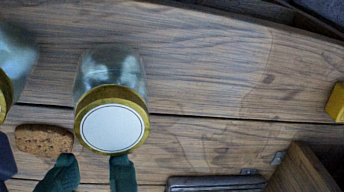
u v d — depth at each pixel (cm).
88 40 28.1
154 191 43.6
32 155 35.0
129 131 22.6
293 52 33.8
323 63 35.8
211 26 29.8
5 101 19.0
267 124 40.0
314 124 42.6
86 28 27.3
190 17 28.8
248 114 38.1
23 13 25.0
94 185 40.4
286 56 33.9
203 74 33.1
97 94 21.2
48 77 29.4
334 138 46.0
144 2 27.2
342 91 36.7
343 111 36.9
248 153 42.8
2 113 19.4
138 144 23.7
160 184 43.4
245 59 33.0
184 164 41.2
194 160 41.1
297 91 37.6
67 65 29.1
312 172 38.0
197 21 29.2
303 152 40.8
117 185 21.1
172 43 30.1
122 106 21.1
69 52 28.4
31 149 32.7
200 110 36.1
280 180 45.0
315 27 76.7
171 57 31.0
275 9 84.0
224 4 80.3
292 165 42.6
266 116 39.1
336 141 46.7
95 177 39.3
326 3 125.4
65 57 28.6
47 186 20.7
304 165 39.9
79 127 21.5
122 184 21.1
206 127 37.9
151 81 32.3
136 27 28.3
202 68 32.6
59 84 30.2
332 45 34.4
